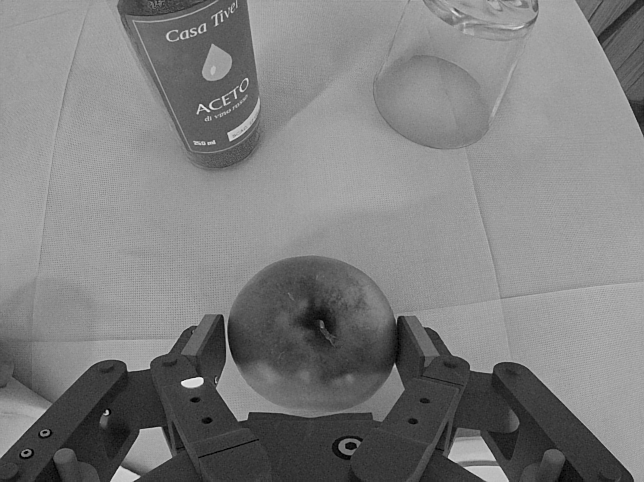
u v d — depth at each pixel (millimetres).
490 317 205
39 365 184
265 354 142
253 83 177
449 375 114
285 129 231
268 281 152
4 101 231
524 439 95
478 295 209
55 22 254
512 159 235
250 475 66
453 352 199
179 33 123
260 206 217
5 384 161
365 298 152
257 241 211
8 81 236
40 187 213
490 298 208
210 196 217
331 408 150
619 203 232
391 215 219
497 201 226
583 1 727
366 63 249
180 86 148
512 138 239
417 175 227
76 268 201
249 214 215
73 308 195
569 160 238
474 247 216
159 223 211
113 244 206
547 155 238
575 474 73
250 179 221
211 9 121
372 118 237
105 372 108
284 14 260
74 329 191
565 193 230
